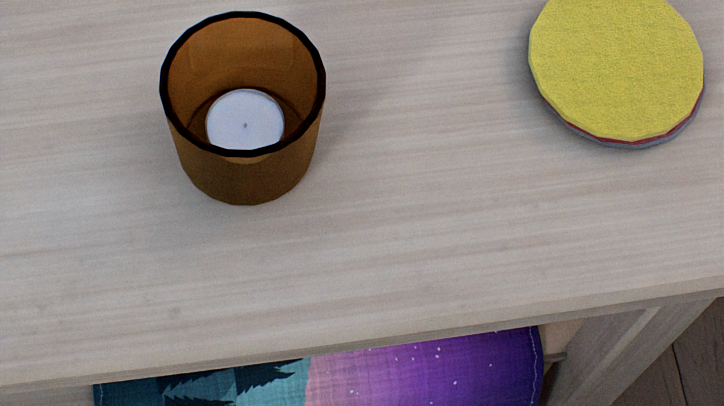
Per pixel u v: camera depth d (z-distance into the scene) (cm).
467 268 58.0
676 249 59.1
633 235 59.3
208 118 57.9
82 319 55.8
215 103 58.3
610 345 76.1
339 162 59.9
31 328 55.4
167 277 56.9
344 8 63.7
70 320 55.7
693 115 61.7
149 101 60.7
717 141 61.8
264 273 57.3
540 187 60.0
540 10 64.4
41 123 59.8
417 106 61.5
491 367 85.5
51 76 61.0
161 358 55.5
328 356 84.5
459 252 58.4
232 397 83.2
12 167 58.8
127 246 57.4
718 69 63.6
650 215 59.8
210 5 63.2
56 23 62.3
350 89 61.7
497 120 61.4
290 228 58.3
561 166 60.6
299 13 63.4
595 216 59.6
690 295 59.2
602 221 59.5
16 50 61.5
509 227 59.1
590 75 61.2
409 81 62.1
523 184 60.1
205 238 57.9
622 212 59.8
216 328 56.0
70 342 55.3
